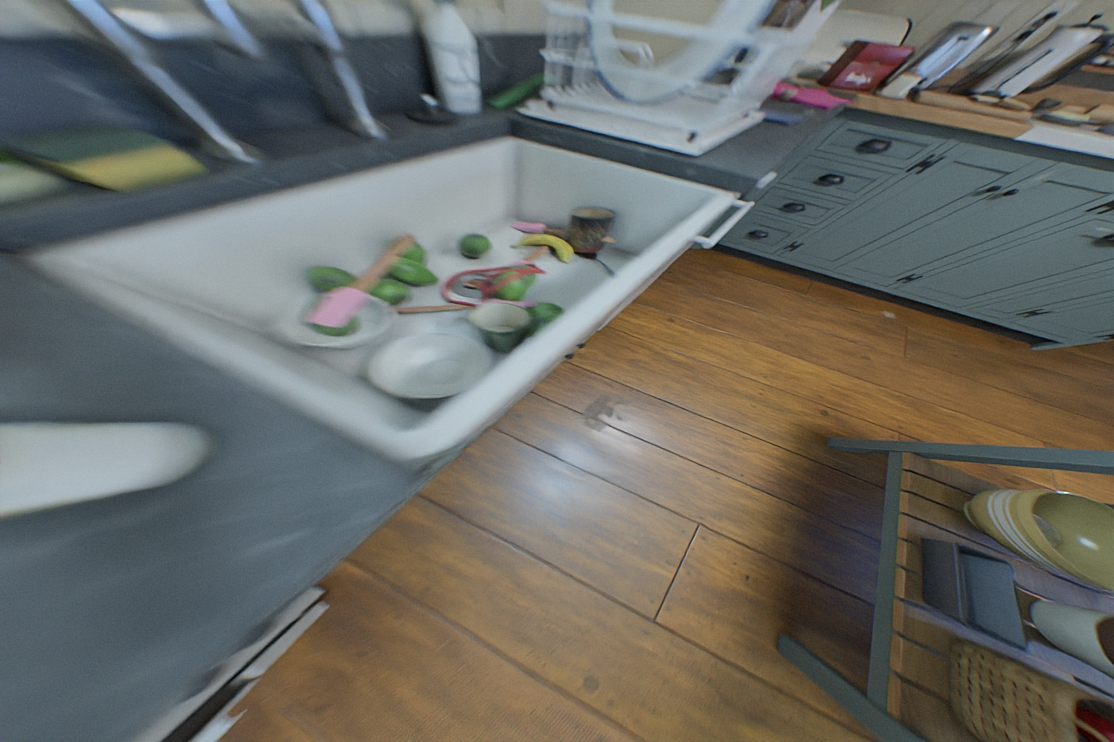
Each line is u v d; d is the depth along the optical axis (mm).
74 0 183
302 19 258
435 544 761
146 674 87
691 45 355
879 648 581
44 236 224
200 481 119
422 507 810
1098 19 865
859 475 979
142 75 224
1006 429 1148
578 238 544
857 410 1142
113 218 242
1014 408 1217
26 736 79
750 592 757
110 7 192
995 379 1313
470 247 501
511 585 723
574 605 711
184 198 264
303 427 136
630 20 322
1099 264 1069
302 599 624
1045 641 579
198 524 111
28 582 97
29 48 216
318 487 122
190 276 304
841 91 928
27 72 222
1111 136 847
